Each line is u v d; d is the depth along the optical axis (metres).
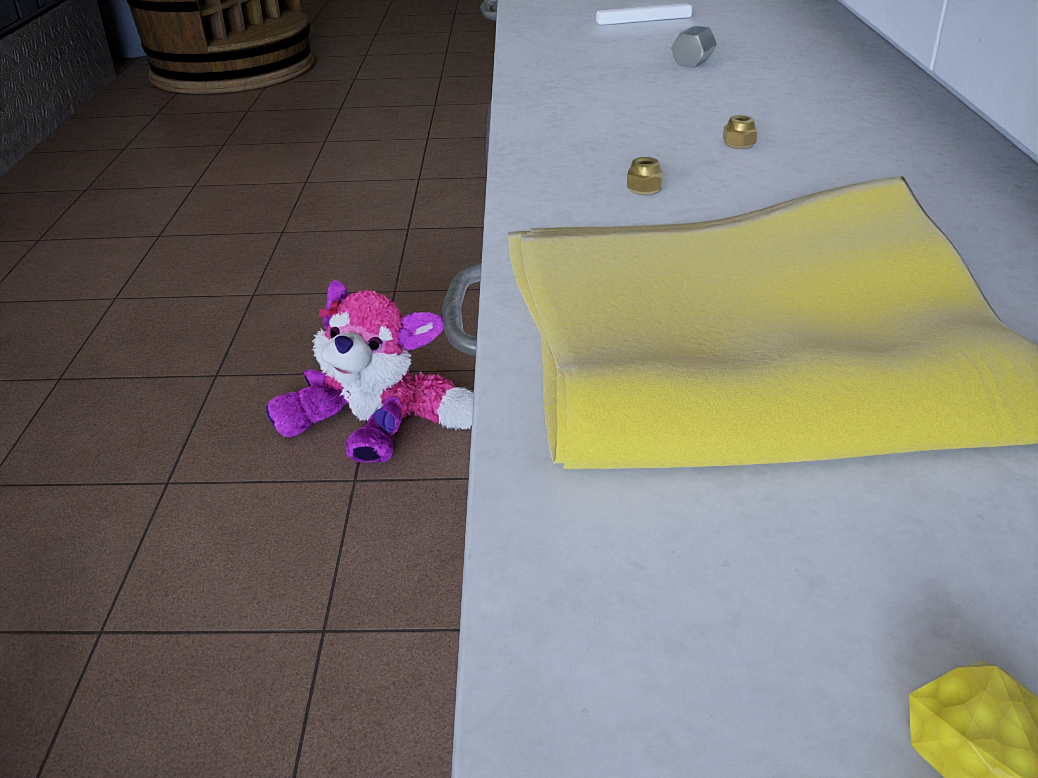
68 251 2.140
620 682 0.224
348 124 2.791
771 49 0.666
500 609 0.244
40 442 1.546
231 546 1.335
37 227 2.256
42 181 2.503
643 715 0.216
